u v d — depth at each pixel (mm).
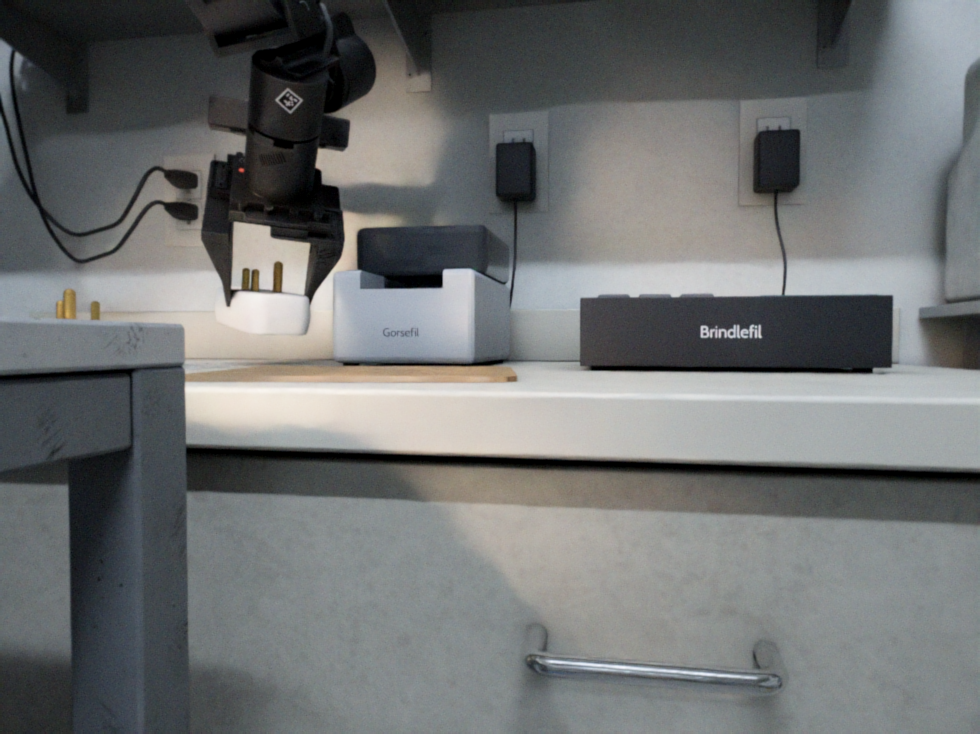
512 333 840
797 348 526
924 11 765
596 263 836
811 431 299
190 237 921
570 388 343
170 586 270
